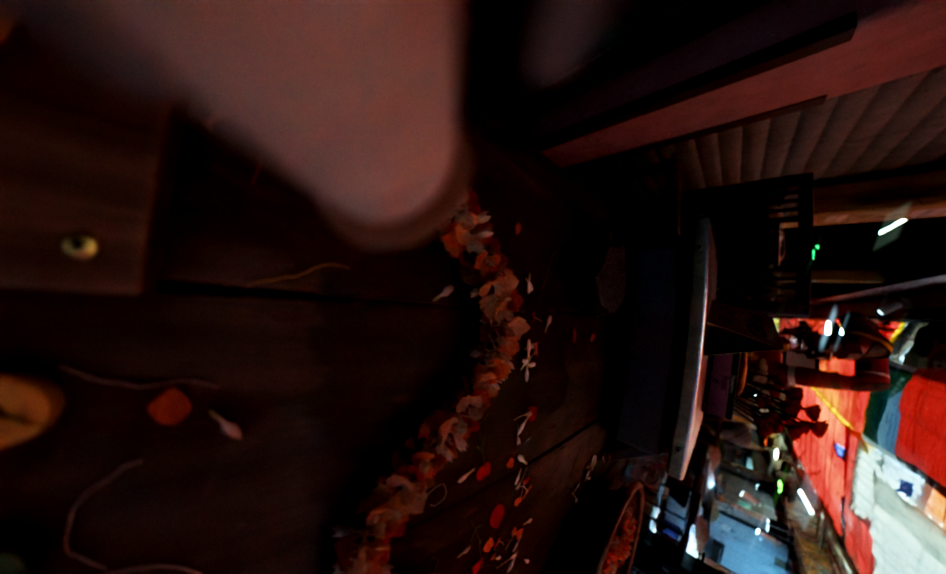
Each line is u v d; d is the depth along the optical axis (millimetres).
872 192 875
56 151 55
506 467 232
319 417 125
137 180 67
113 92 61
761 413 487
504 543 238
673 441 290
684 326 366
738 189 608
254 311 105
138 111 65
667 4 568
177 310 87
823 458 3887
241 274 101
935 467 1741
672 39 535
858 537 2694
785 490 3655
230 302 99
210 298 94
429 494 174
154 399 80
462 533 198
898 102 572
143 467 79
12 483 58
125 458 76
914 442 1962
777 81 459
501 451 225
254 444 105
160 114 69
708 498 4238
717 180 1156
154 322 82
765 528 4237
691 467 6619
